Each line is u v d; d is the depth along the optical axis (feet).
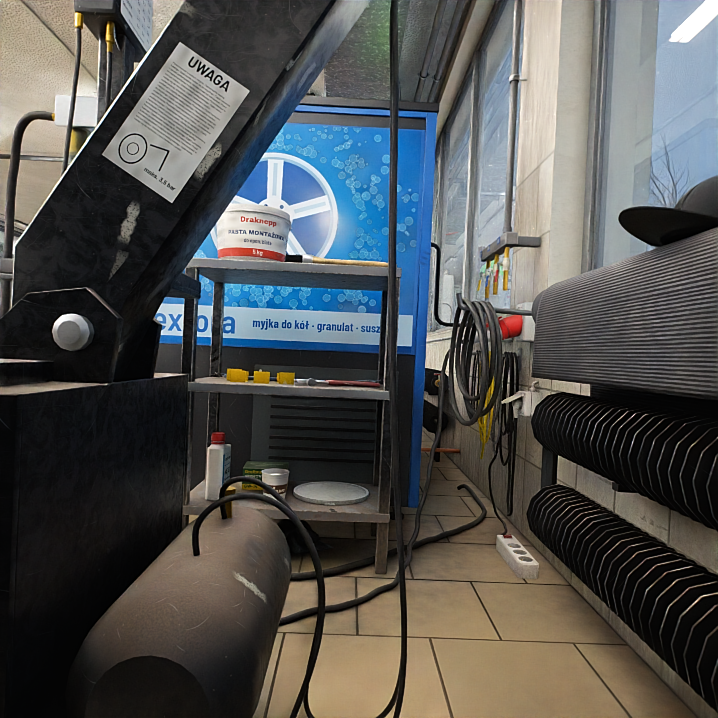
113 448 2.195
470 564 4.879
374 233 5.956
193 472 5.954
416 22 10.716
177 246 2.294
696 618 2.281
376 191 5.952
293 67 2.225
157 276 2.301
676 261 2.381
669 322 2.363
